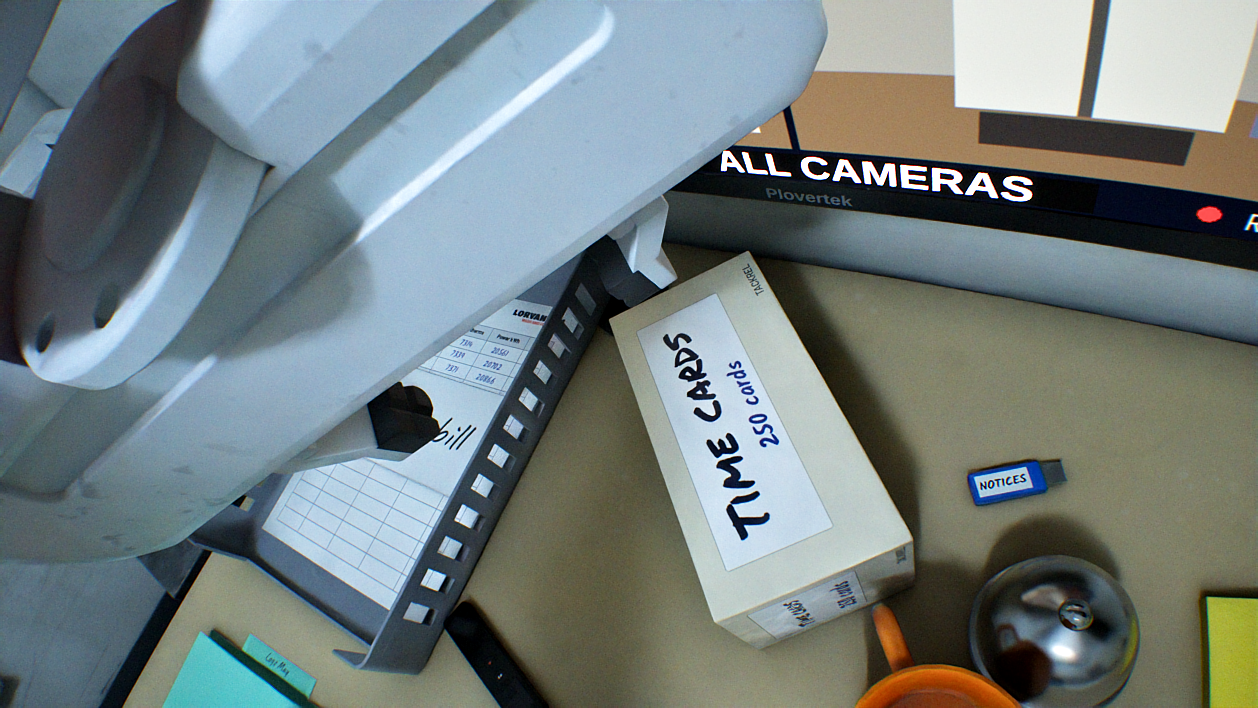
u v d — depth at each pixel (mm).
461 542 467
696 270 555
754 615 319
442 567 454
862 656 366
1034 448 386
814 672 371
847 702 356
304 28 70
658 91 100
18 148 850
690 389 380
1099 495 359
